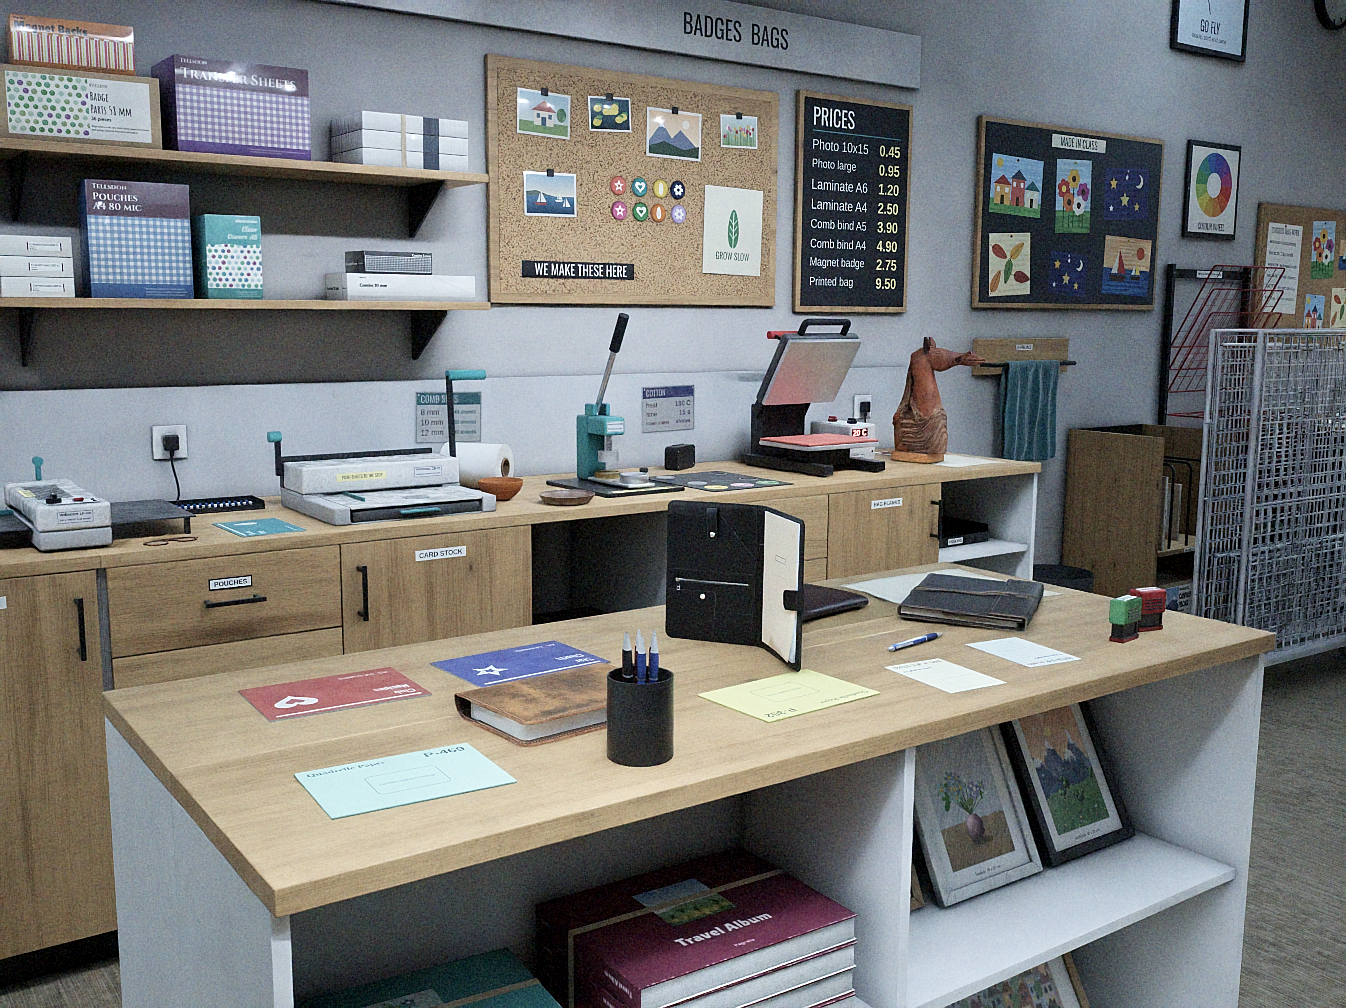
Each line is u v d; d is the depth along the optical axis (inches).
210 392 129.74
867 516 150.83
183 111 116.93
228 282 121.26
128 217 117.26
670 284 160.52
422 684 67.43
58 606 100.51
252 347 132.25
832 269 175.80
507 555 123.34
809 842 68.68
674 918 63.34
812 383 161.05
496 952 62.63
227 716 61.92
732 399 168.83
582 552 154.37
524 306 149.96
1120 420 219.13
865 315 181.65
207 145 118.54
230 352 131.02
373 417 140.18
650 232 157.83
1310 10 237.09
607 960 59.21
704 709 63.52
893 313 184.79
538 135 147.28
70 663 101.55
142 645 104.60
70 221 120.91
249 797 51.69
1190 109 219.65
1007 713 65.25
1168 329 221.16
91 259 115.89
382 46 136.24
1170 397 226.72
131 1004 65.72
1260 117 232.05
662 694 55.31
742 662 72.07
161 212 118.85
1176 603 208.81
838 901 67.12
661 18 154.52
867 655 73.72
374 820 49.45
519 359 150.45
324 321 136.31
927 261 187.47
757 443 164.42
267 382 133.60
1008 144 193.15
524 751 57.30
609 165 153.25
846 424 166.51
